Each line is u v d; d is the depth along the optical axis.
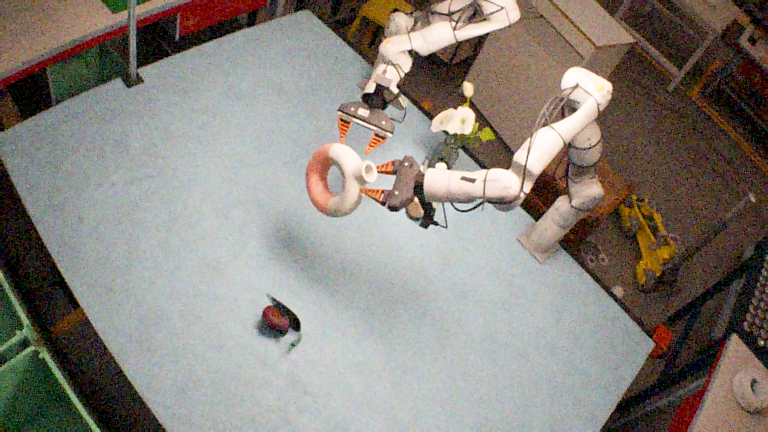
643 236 3.280
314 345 1.394
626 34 2.874
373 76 1.449
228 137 1.673
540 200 2.847
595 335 1.690
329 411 1.309
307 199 1.638
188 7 2.078
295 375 1.334
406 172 1.275
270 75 1.878
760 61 4.297
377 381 1.392
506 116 3.349
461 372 1.479
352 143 1.816
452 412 1.405
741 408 1.734
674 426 1.840
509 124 3.350
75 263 1.293
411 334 1.498
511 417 1.446
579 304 1.739
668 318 3.031
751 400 1.699
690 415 1.736
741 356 1.878
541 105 3.099
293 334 1.393
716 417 1.677
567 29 2.780
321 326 1.430
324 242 1.574
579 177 1.572
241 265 1.452
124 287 1.308
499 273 1.708
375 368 1.411
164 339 1.273
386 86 1.303
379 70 1.450
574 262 1.833
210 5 2.206
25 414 1.154
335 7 3.599
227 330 1.341
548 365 1.575
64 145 1.465
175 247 1.417
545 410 1.488
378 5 2.787
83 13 1.804
